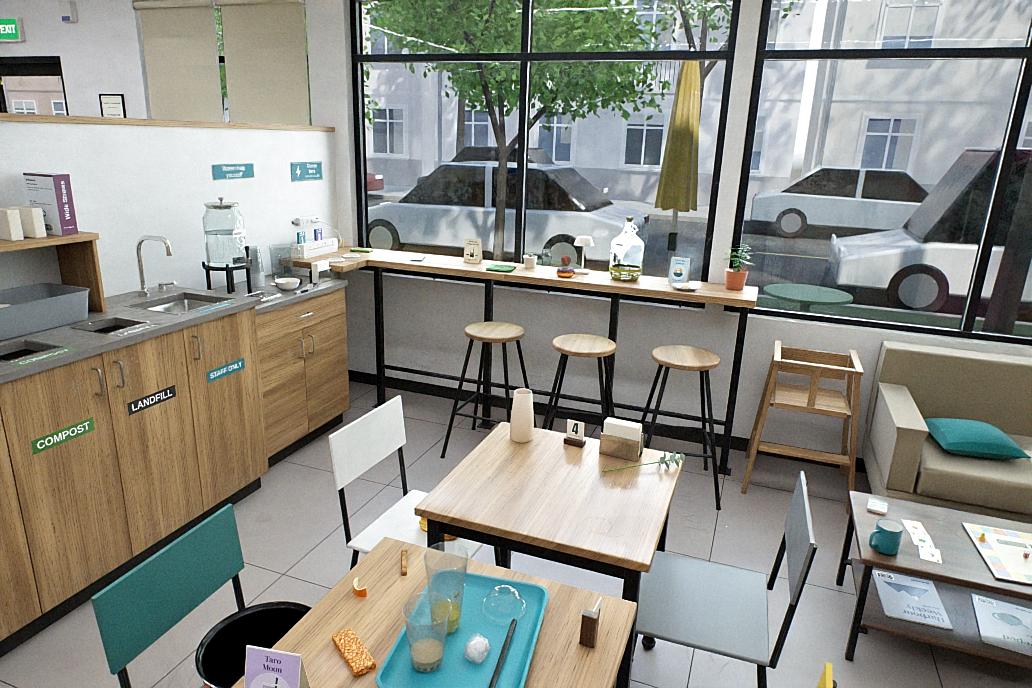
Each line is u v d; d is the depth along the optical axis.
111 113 5.009
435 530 1.882
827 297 4.720
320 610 1.445
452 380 4.559
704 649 1.777
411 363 4.642
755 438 3.413
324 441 3.907
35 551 2.262
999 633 2.308
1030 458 2.870
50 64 5.196
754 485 3.568
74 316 2.601
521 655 1.333
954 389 3.295
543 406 4.355
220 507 3.132
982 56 3.132
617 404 3.829
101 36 4.865
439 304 4.441
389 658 1.290
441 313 4.454
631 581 1.699
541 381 4.320
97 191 2.914
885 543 2.256
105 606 1.362
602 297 4.082
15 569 2.206
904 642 2.467
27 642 2.327
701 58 3.558
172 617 1.522
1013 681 2.302
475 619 1.430
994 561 2.237
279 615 1.629
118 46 4.834
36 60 5.174
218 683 1.555
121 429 2.512
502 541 1.822
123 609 1.401
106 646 1.367
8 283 2.621
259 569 2.754
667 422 4.087
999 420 3.257
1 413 2.100
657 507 1.897
